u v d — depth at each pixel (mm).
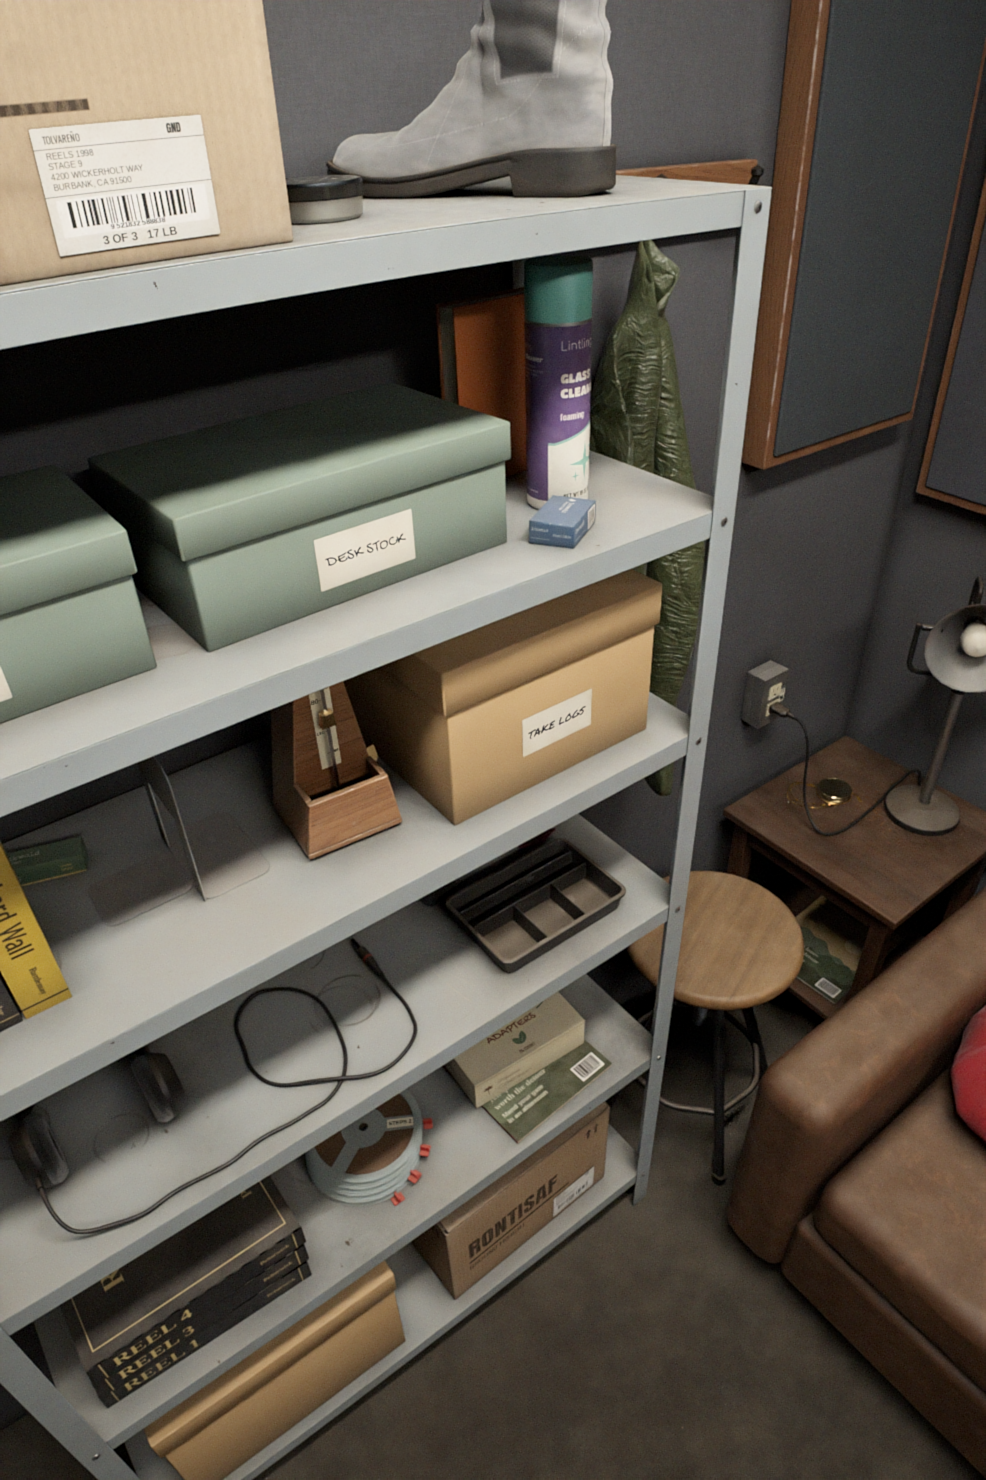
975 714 1908
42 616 673
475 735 971
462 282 1060
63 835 1029
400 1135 1379
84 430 890
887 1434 1484
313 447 812
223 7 513
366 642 775
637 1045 1551
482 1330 1649
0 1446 1507
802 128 1199
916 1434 1481
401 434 831
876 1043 1441
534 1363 1601
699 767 1187
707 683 1109
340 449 804
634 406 1170
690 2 1060
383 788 979
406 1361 1527
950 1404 1353
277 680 739
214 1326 1183
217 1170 1013
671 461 1223
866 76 1206
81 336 850
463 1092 1491
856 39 1165
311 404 921
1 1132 1060
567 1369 1591
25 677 687
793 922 1695
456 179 783
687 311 1288
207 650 765
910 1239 1355
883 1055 1429
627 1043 1555
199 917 921
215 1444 1303
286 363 981
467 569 875
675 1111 1993
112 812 1059
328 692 933
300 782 972
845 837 1857
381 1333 1458
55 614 679
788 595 1782
